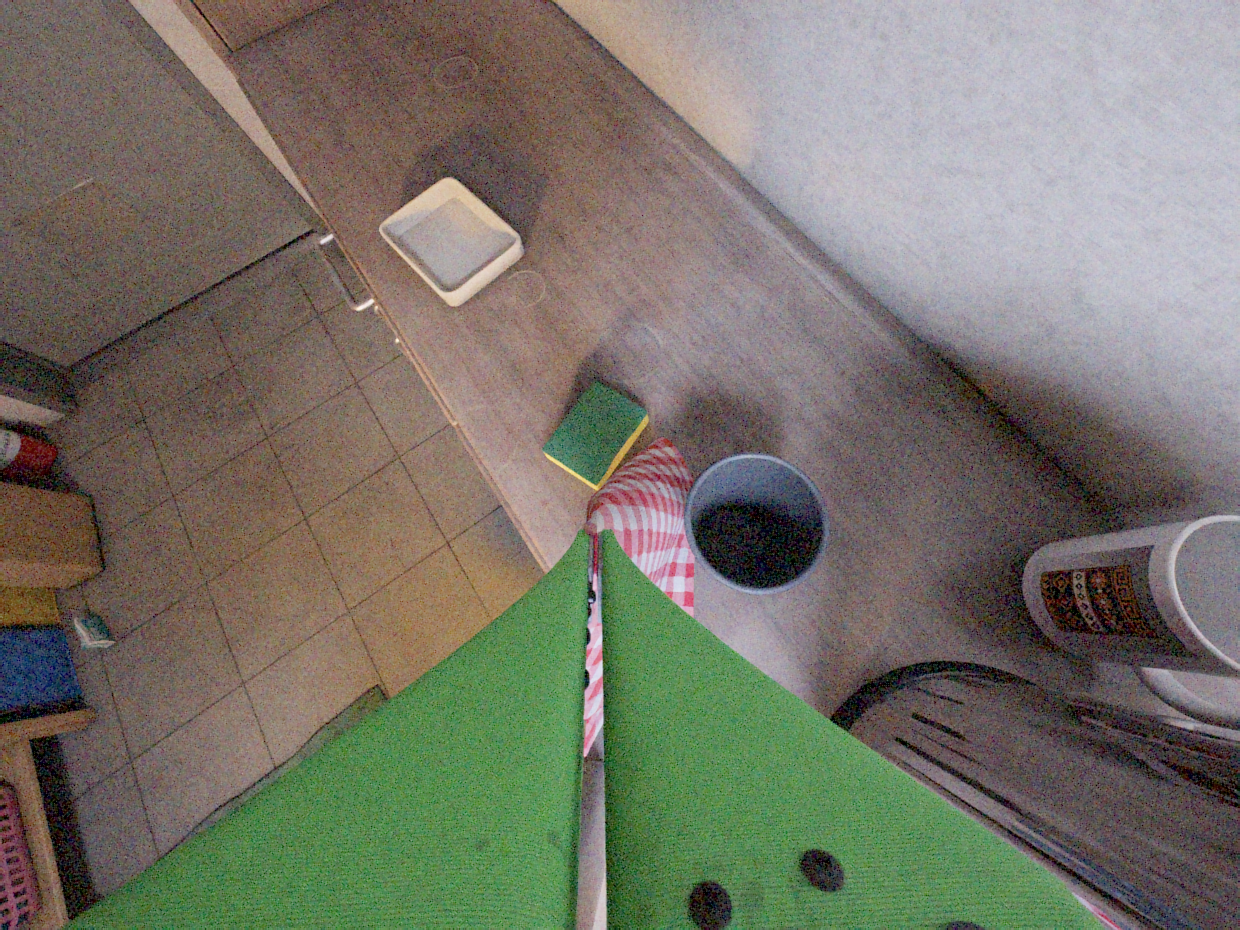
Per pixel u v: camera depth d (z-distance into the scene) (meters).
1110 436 0.348
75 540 1.288
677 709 0.060
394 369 1.461
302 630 1.233
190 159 1.313
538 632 0.079
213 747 1.159
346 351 1.493
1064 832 0.162
